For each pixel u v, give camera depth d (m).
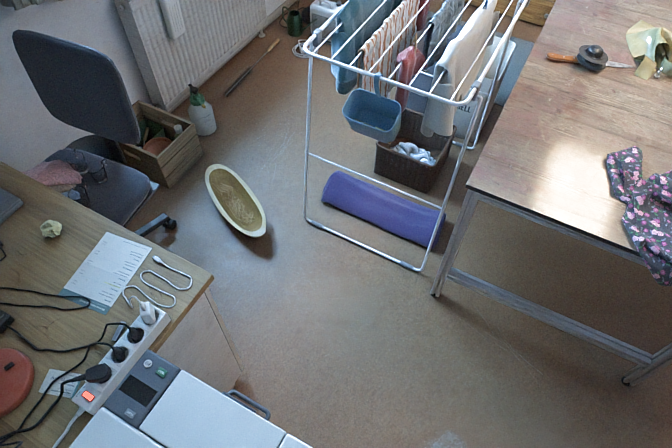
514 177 1.448
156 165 2.226
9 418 1.019
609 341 1.702
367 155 2.502
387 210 2.224
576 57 1.781
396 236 2.209
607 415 1.755
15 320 1.151
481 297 2.034
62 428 1.010
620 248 1.320
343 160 2.479
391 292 2.041
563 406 1.774
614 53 1.829
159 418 0.876
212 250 2.150
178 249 2.150
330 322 1.958
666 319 1.984
